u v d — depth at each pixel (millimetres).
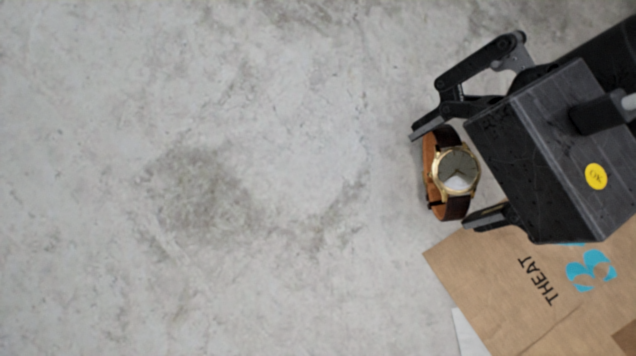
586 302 335
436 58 347
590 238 137
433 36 348
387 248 341
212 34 347
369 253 340
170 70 346
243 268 339
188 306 338
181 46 346
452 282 339
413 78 347
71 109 344
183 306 338
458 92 263
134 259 339
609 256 337
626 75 169
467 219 292
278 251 340
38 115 343
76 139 343
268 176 342
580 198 135
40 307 337
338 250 340
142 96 345
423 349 338
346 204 342
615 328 334
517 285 337
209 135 344
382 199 342
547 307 334
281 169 343
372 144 344
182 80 345
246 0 348
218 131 344
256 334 337
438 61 347
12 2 347
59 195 341
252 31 347
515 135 143
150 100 344
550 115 140
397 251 341
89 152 342
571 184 135
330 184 343
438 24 348
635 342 335
